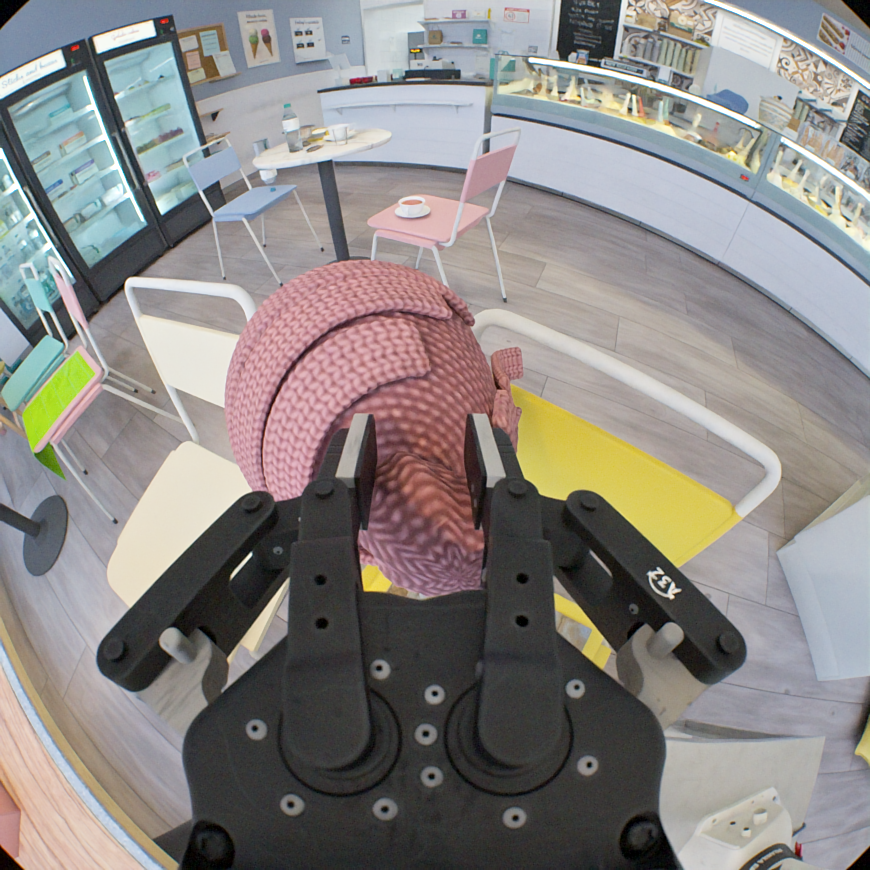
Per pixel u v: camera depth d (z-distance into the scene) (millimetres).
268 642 854
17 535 941
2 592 776
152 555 535
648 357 1439
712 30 1500
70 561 919
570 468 366
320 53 2775
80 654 733
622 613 69
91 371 829
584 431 328
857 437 1180
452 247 1931
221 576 65
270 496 84
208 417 1288
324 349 138
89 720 606
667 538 340
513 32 2567
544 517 87
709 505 285
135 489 1107
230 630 68
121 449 1209
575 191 2338
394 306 147
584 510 82
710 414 243
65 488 1095
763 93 1292
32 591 817
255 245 2102
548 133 2073
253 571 85
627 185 2030
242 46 1949
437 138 2540
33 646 693
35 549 896
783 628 766
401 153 2786
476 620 59
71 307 732
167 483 619
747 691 680
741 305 1759
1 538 917
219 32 1623
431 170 2864
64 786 115
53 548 920
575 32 2357
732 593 870
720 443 1187
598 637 469
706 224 1830
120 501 1077
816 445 1164
